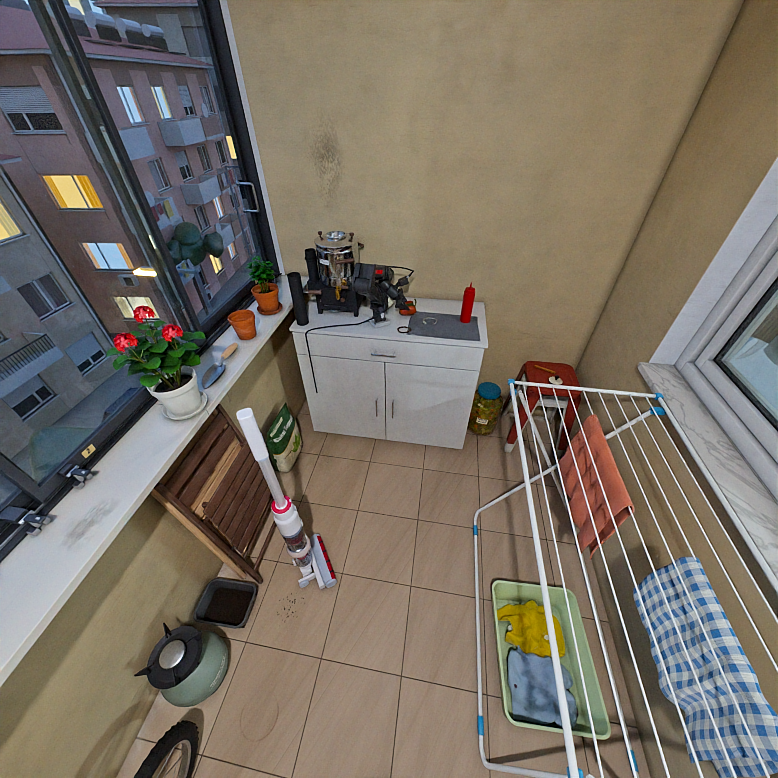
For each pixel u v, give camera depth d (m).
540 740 1.223
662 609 0.881
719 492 0.946
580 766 1.175
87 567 0.807
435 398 1.882
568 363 2.095
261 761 1.192
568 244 1.661
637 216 1.539
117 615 1.104
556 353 2.064
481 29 1.244
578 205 1.549
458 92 1.367
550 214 1.591
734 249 1.094
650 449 1.332
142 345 0.972
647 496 1.320
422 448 2.213
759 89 1.013
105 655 1.075
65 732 0.971
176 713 1.287
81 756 1.029
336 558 1.704
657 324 1.370
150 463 1.013
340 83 1.411
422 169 1.560
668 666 0.847
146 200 1.101
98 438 1.024
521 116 1.382
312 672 1.372
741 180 1.042
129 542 1.121
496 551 1.719
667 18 1.155
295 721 1.267
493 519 1.846
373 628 1.481
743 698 0.668
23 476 0.841
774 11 0.990
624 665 1.351
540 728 1.139
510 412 2.438
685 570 0.824
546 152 1.444
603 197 1.514
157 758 0.982
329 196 1.702
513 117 1.389
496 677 1.354
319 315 1.840
